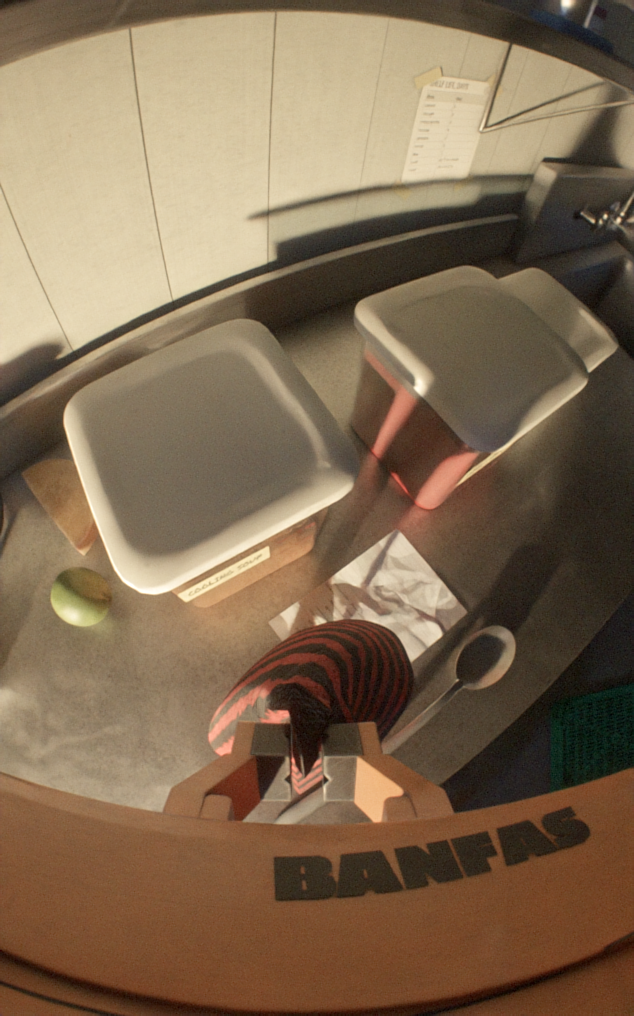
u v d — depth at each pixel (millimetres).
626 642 1380
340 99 353
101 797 340
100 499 284
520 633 468
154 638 424
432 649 452
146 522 284
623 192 735
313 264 541
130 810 59
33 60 157
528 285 582
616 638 1384
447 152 504
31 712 364
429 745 408
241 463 310
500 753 1190
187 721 393
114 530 277
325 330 621
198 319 500
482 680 436
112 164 290
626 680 1317
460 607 474
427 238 616
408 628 459
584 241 862
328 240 562
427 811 72
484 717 424
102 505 283
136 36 188
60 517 434
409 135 448
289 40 259
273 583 465
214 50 237
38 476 449
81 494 450
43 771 338
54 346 423
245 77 280
